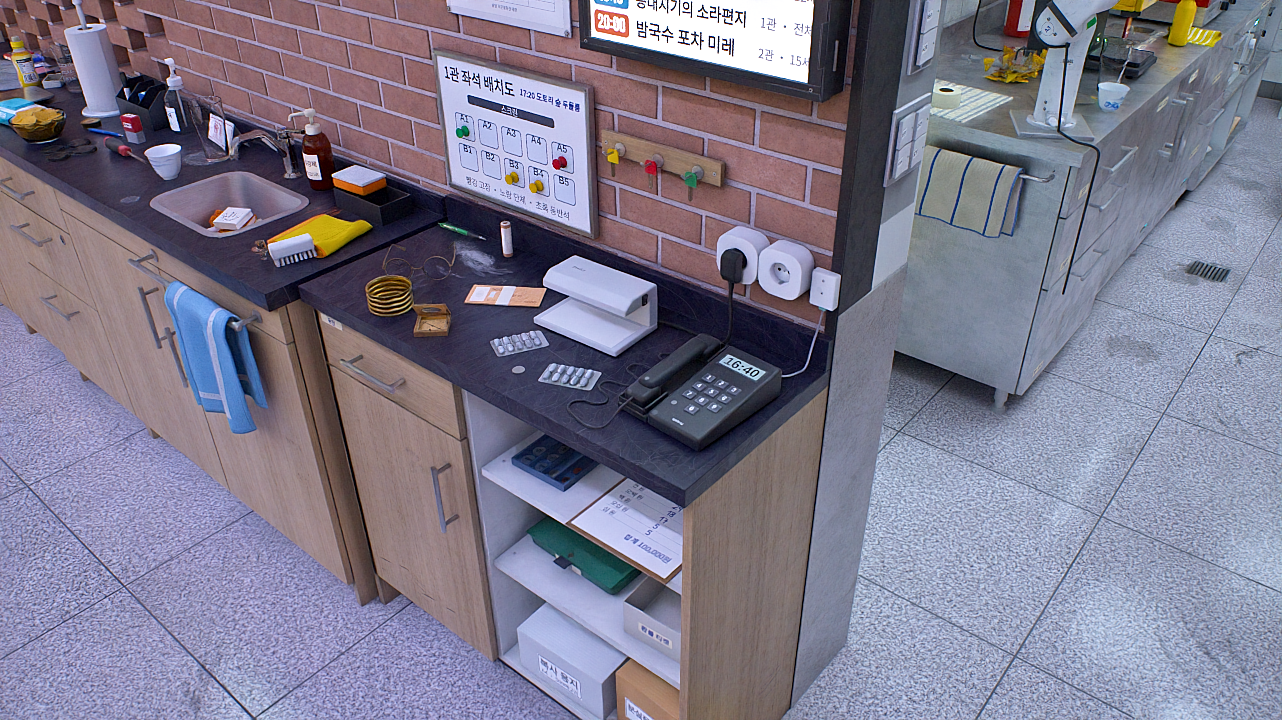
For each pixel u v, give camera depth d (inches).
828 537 73.22
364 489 82.82
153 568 96.16
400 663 86.07
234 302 77.71
